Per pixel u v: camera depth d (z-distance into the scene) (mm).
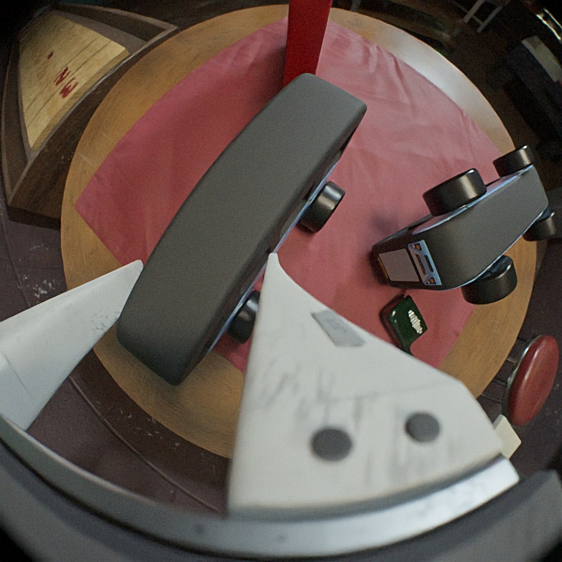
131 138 170
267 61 175
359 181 182
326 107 79
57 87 303
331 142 80
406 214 185
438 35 992
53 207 429
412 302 168
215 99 174
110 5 919
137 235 173
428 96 185
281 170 79
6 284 240
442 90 187
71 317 53
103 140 169
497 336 195
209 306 79
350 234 182
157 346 78
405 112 184
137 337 77
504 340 196
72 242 169
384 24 182
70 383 286
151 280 77
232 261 79
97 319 66
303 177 80
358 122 93
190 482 338
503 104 1206
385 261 157
